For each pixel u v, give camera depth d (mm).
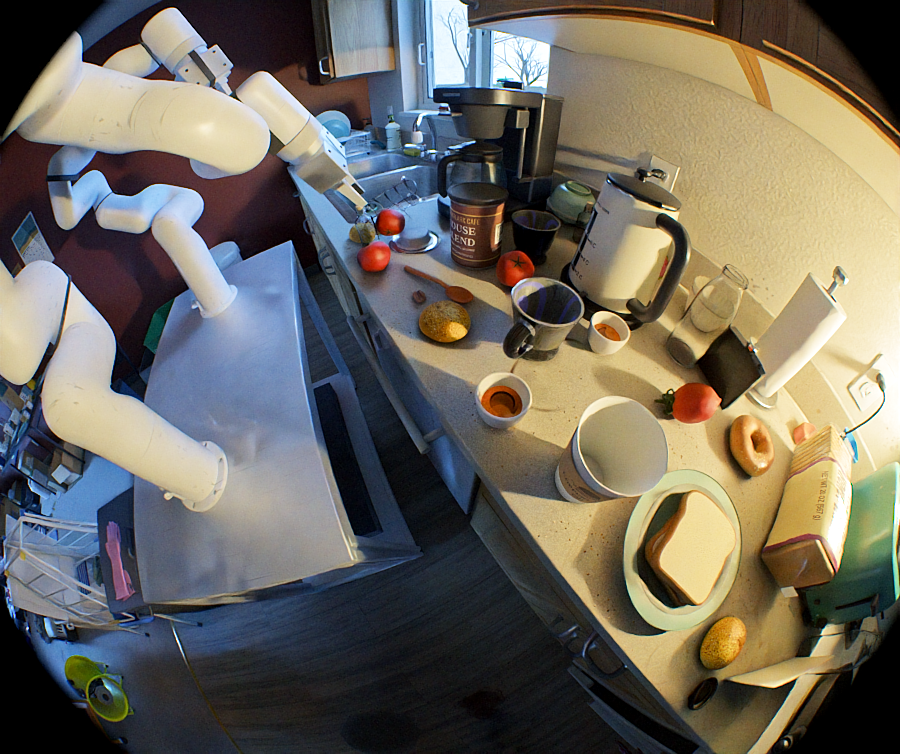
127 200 278
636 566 216
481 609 849
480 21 257
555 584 350
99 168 466
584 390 363
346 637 755
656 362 389
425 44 783
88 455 1001
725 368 325
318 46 757
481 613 839
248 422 407
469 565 958
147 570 219
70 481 780
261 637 686
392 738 461
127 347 1287
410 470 1196
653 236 305
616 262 356
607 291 392
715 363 345
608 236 344
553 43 335
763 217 280
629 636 179
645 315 347
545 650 724
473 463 327
